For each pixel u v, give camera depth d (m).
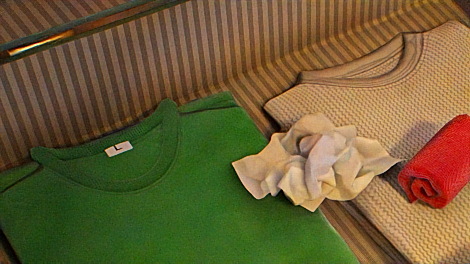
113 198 0.893
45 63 0.898
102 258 0.847
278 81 1.055
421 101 1.004
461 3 1.140
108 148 0.931
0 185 0.892
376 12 1.116
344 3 1.073
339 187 0.894
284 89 1.049
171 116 0.957
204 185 0.908
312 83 1.031
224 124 0.953
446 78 1.023
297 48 1.080
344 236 0.933
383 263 0.917
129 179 0.911
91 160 0.922
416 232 0.876
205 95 1.035
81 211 0.879
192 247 0.864
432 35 1.080
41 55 0.889
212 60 1.016
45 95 0.924
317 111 0.986
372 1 1.098
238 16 0.994
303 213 0.887
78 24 0.903
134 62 0.957
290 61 1.075
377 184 0.910
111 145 0.934
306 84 1.031
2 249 0.900
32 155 0.916
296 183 0.884
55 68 0.908
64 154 0.921
